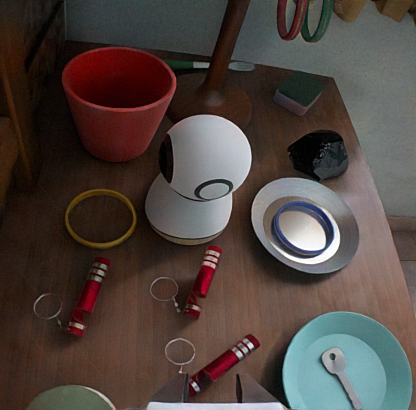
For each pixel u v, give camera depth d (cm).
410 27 67.3
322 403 30.7
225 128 29.3
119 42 68.9
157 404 17.7
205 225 34.6
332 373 32.3
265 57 73.8
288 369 30.9
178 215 33.7
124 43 69.2
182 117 45.6
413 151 101.6
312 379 31.9
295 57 74.0
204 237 36.0
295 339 32.3
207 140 28.3
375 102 85.2
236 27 38.8
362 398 31.5
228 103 48.1
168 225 34.8
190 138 28.5
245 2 36.2
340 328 34.9
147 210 36.5
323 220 42.8
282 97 52.2
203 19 65.8
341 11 50.8
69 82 35.5
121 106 44.1
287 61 74.8
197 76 50.6
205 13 64.8
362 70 77.0
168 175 29.9
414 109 87.3
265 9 64.5
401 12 51.0
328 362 32.8
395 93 82.7
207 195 30.1
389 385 32.5
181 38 69.2
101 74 39.9
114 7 62.4
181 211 33.4
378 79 79.1
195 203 32.8
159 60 38.6
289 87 52.0
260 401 21.4
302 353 33.0
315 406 30.4
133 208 37.6
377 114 88.7
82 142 40.5
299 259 39.1
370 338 34.8
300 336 32.7
